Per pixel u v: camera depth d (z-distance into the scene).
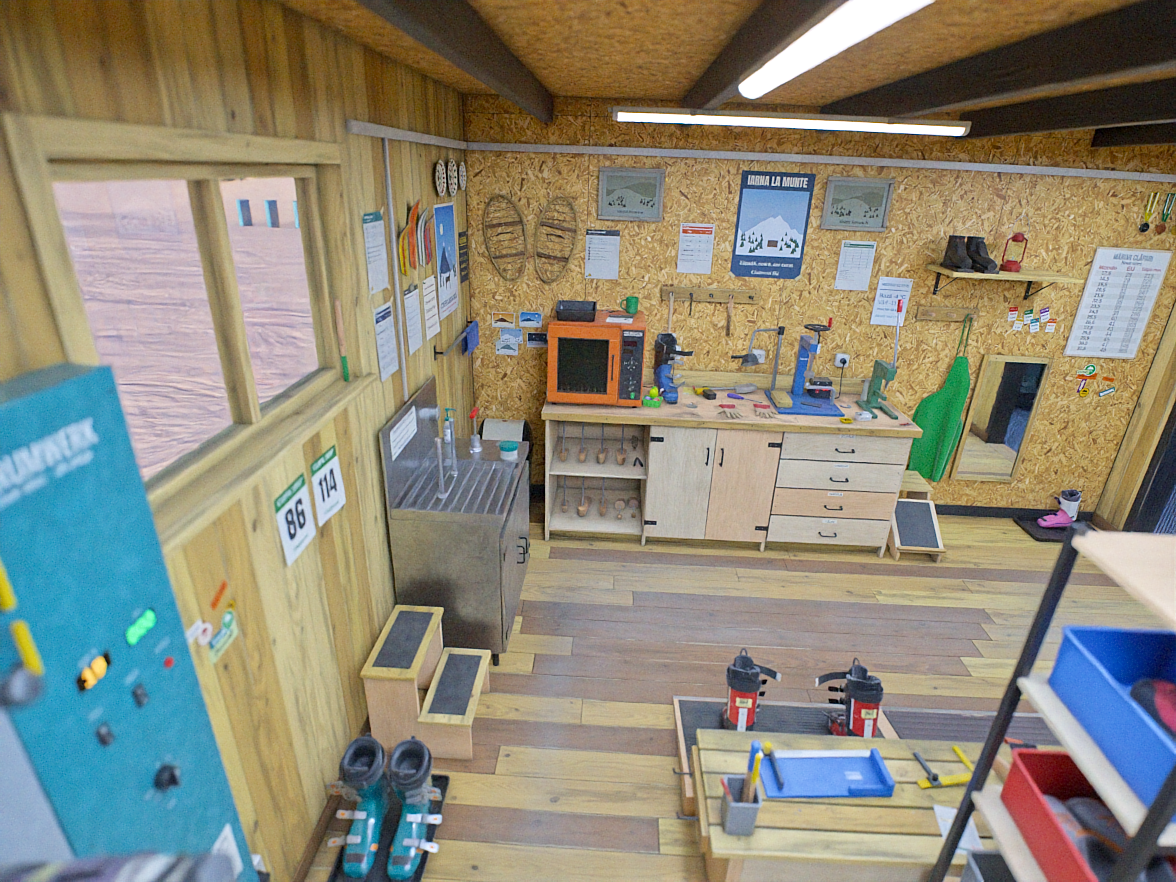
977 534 4.332
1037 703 1.337
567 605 3.483
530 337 4.203
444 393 3.613
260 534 1.746
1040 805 1.371
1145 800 1.100
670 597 3.579
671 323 4.127
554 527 4.055
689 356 4.207
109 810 1.068
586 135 3.711
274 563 1.828
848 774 1.989
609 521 4.148
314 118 1.923
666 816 2.345
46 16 0.999
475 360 4.286
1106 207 3.722
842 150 3.678
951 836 1.625
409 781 2.070
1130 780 1.136
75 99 1.068
